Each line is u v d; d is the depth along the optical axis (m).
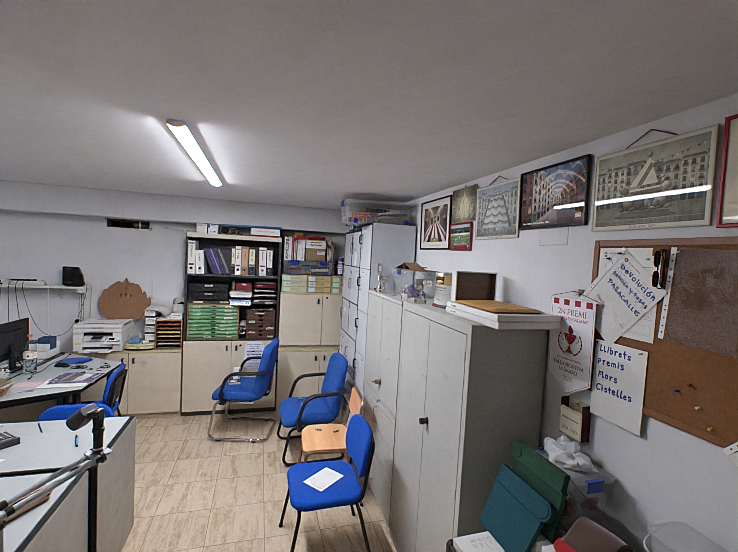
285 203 4.185
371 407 3.025
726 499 1.091
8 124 1.804
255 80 1.191
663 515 1.256
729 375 1.082
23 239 3.931
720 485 1.106
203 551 2.311
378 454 2.812
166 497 2.787
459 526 1.701
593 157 1.576
